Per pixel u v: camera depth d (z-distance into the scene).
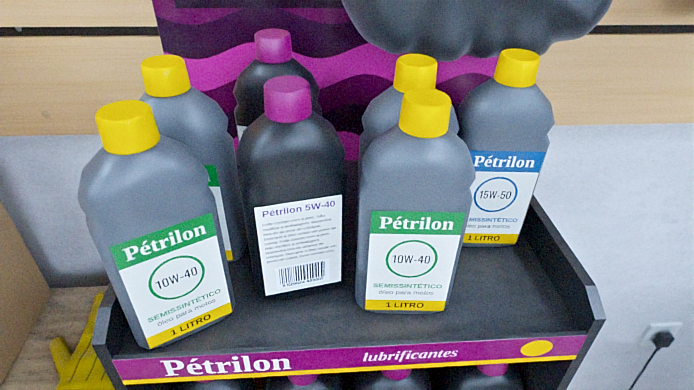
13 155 0.715
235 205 0.497
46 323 0.738
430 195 0.383
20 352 0.694
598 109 0.715
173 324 0.429
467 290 0.508
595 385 1.280
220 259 0.419
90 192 0.333
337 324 0.467
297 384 0.541
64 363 0.659
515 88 0.450
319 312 0.479
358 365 0.455
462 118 0.476
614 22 0.633
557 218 0.882
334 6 0.582
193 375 0.445
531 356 0.468
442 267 0.432
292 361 0.443
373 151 0.382
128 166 0.334
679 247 0.959
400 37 0.481
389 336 0.456
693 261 0.989
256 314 0.476
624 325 1.115
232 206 0.492
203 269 0.414
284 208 0.414
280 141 0.379
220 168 0.456
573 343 0.460
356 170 0.703
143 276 0.381
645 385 1.301
